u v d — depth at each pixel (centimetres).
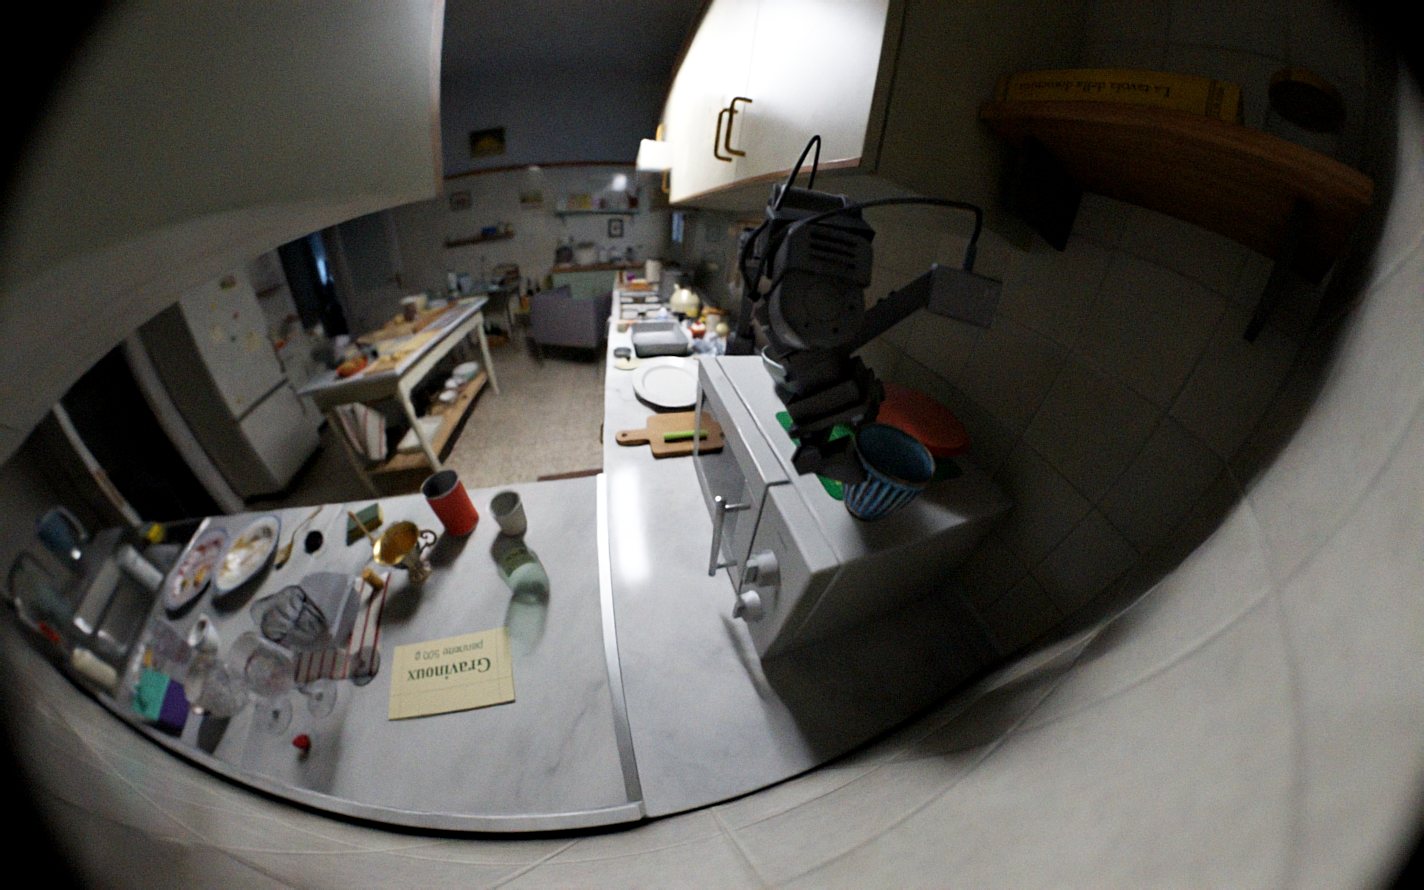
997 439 43.8
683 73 80.3
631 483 69.5
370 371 100.6
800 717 38.0
